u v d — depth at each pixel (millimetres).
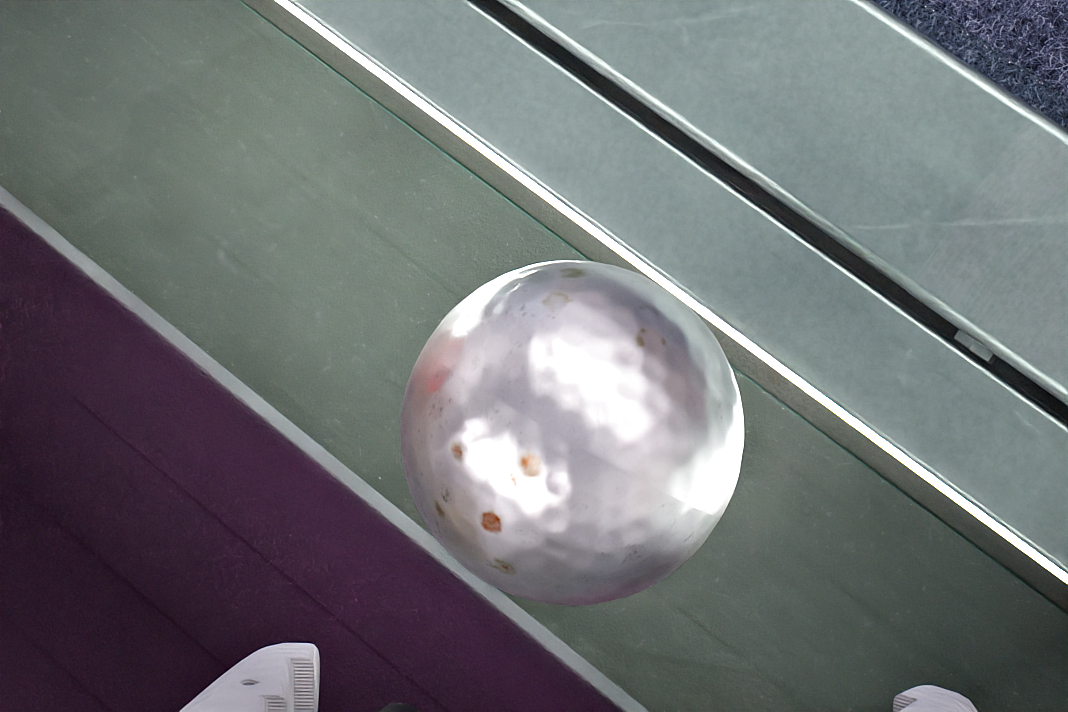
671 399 336
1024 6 1377
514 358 335
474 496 335
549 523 333
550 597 342
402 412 349
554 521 332
